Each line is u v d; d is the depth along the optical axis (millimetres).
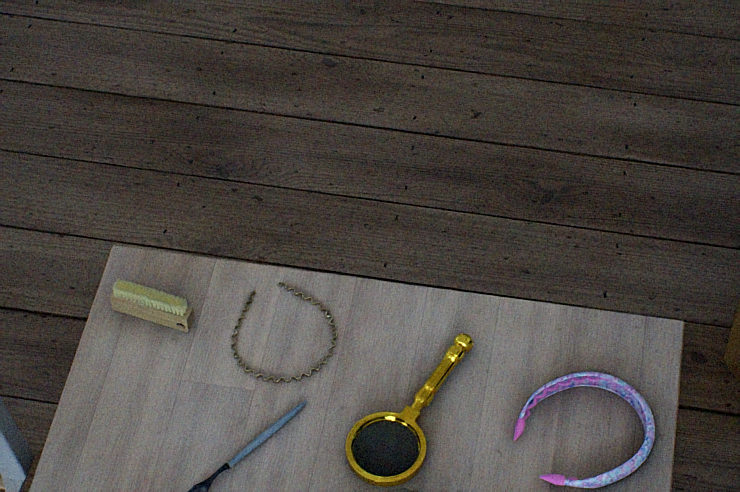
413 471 1857
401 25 3353
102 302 2021
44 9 3397
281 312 2008
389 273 2980
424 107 3218
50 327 2921
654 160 3130
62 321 2928
